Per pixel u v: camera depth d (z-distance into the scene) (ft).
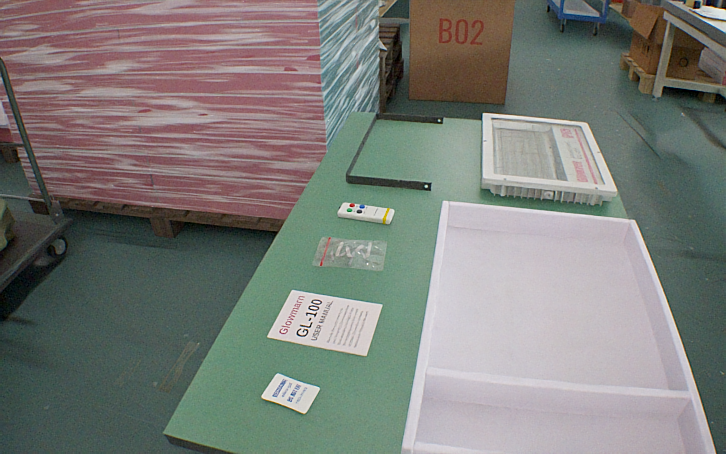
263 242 6.275
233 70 4.962
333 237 2.999
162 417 4.089
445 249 2.829
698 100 10.658
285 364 2.189
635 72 11.564
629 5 15.914
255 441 1.853
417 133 4.231
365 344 2.274
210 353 2.243
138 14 4.804
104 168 6.069
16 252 5.241
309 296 2.558
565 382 1.820
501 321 2.337
